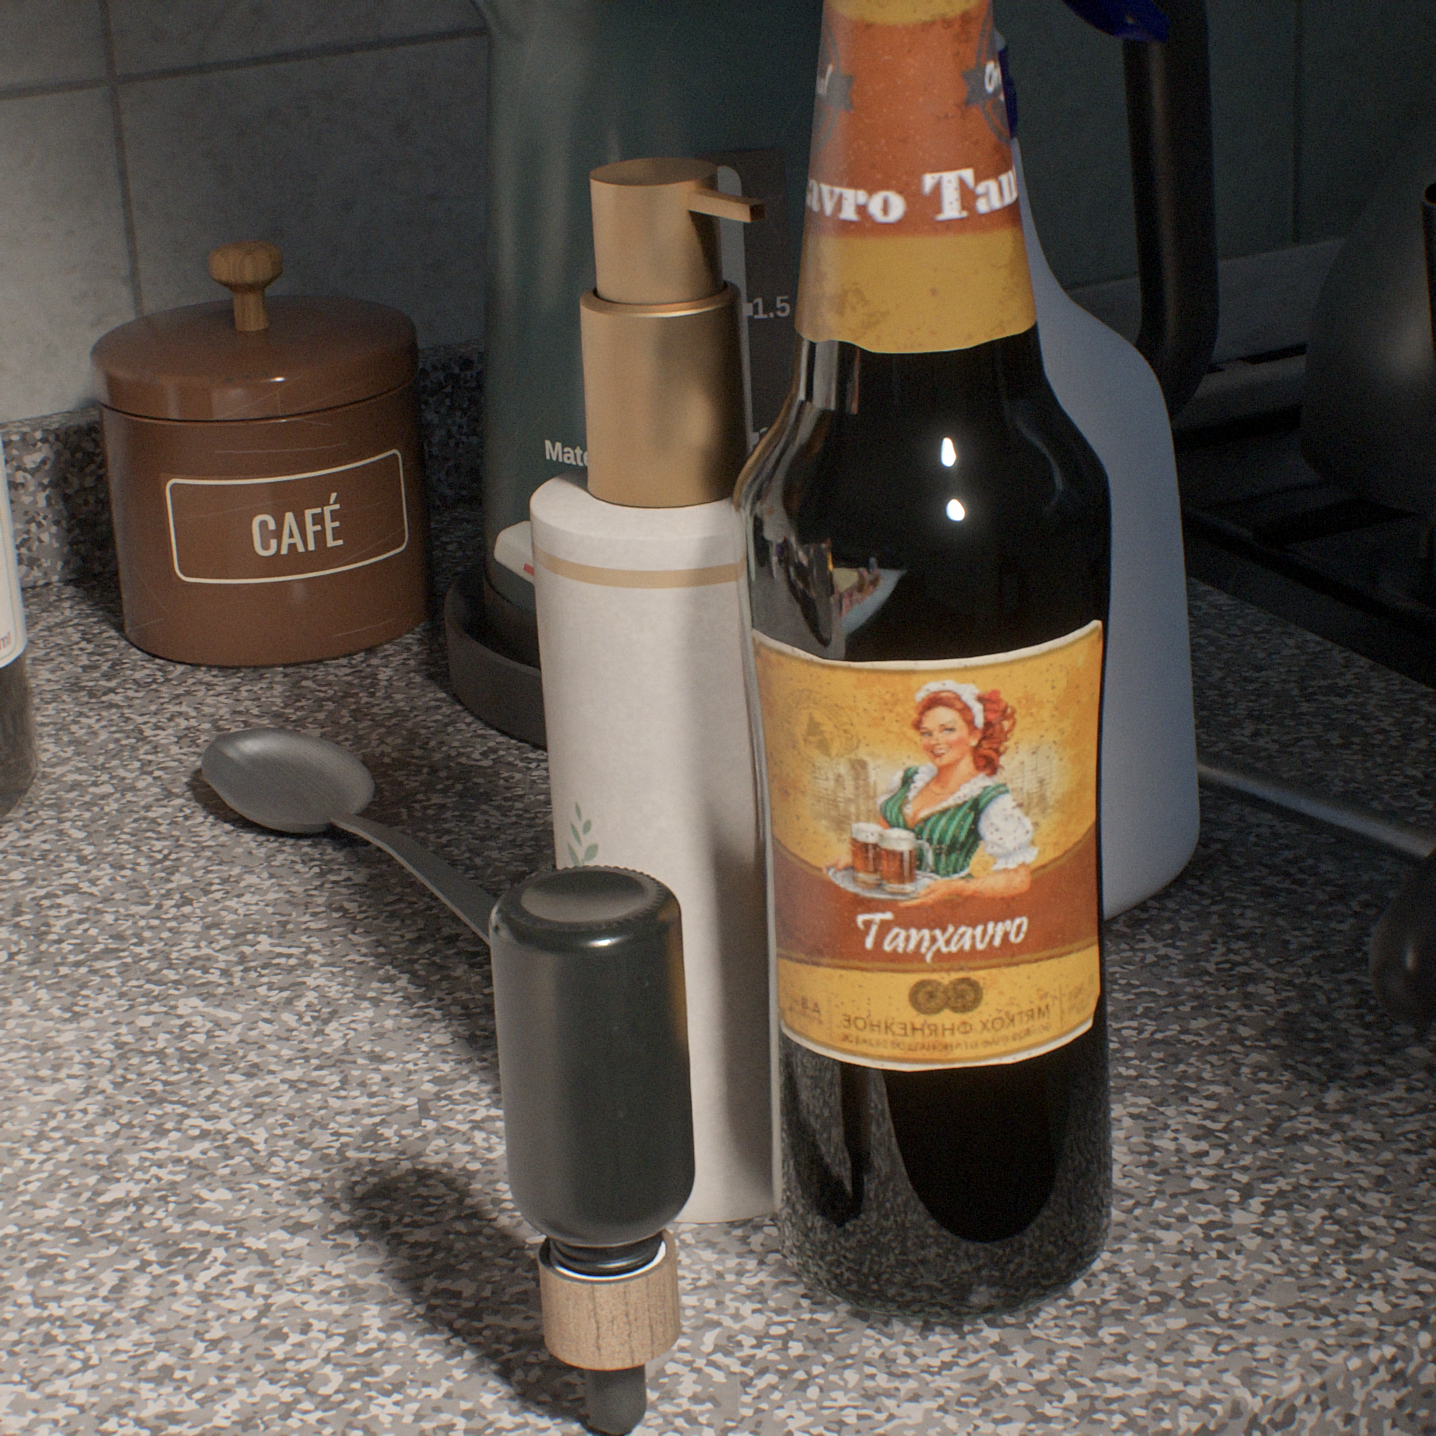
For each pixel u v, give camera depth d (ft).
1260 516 3.997
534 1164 1.925
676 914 1.903
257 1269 2.228
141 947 2.704
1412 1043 2.441
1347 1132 2.324
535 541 2.146
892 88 1.875
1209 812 2.845
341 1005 2.587
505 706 3.071
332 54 3.603
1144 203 3.158
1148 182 3.145
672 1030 1.910
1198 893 2.696
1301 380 4.036
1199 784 2.826
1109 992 2.540
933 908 1.991
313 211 3.646
